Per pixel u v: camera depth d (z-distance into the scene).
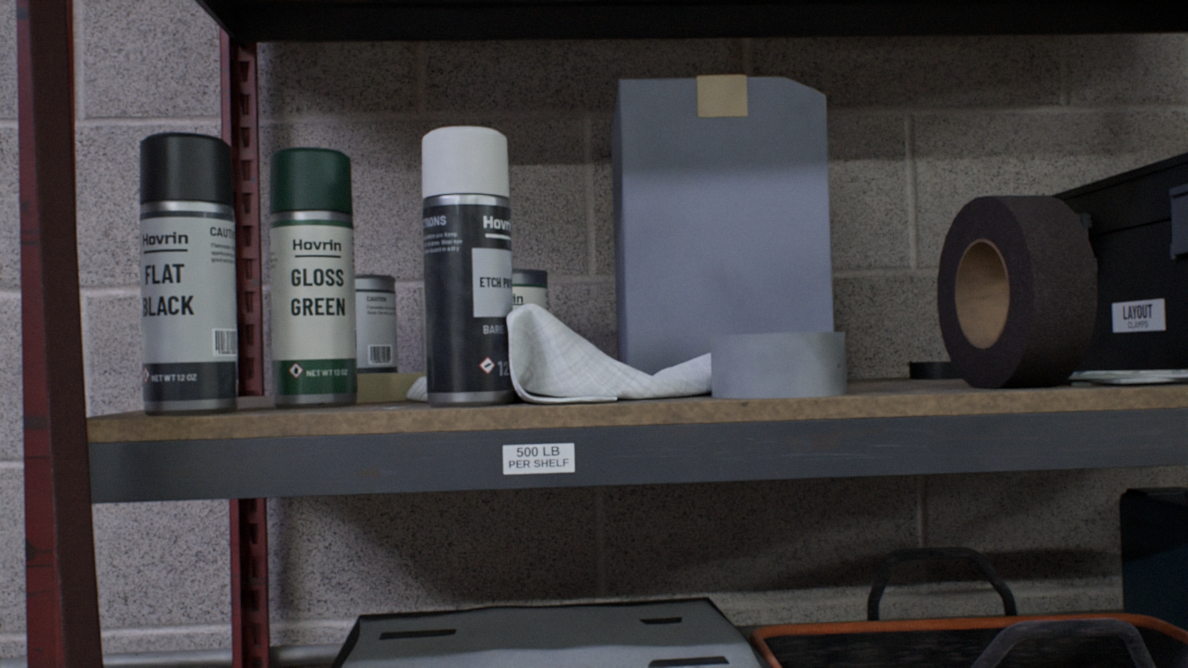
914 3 1.249
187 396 0.751
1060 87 1.320
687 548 1.279
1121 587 1.312
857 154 1.302
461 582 1.261
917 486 1.298
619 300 1.113
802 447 0.750
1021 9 1.257
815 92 0.997
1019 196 0.815
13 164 1.241
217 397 0.763
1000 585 0.993
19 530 1.232
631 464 0.742
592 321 1.278
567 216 1.279
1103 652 0.973
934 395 0.757
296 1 1.189
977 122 1.312
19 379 1.236
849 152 1.302
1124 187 1.065
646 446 0.743
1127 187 1.059
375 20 1.211
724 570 1.281
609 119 1.286
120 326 1.244
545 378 0.791
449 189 0.761
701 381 0.832
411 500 1.260
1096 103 1.323
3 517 1.231
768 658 0.867
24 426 0.707
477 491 1.265
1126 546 1.209
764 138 0.994
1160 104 1.329
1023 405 0.761
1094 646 0.973
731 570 1.281
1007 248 0.789
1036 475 1.306
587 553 1.271
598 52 1.286
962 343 0.864
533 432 0.739
